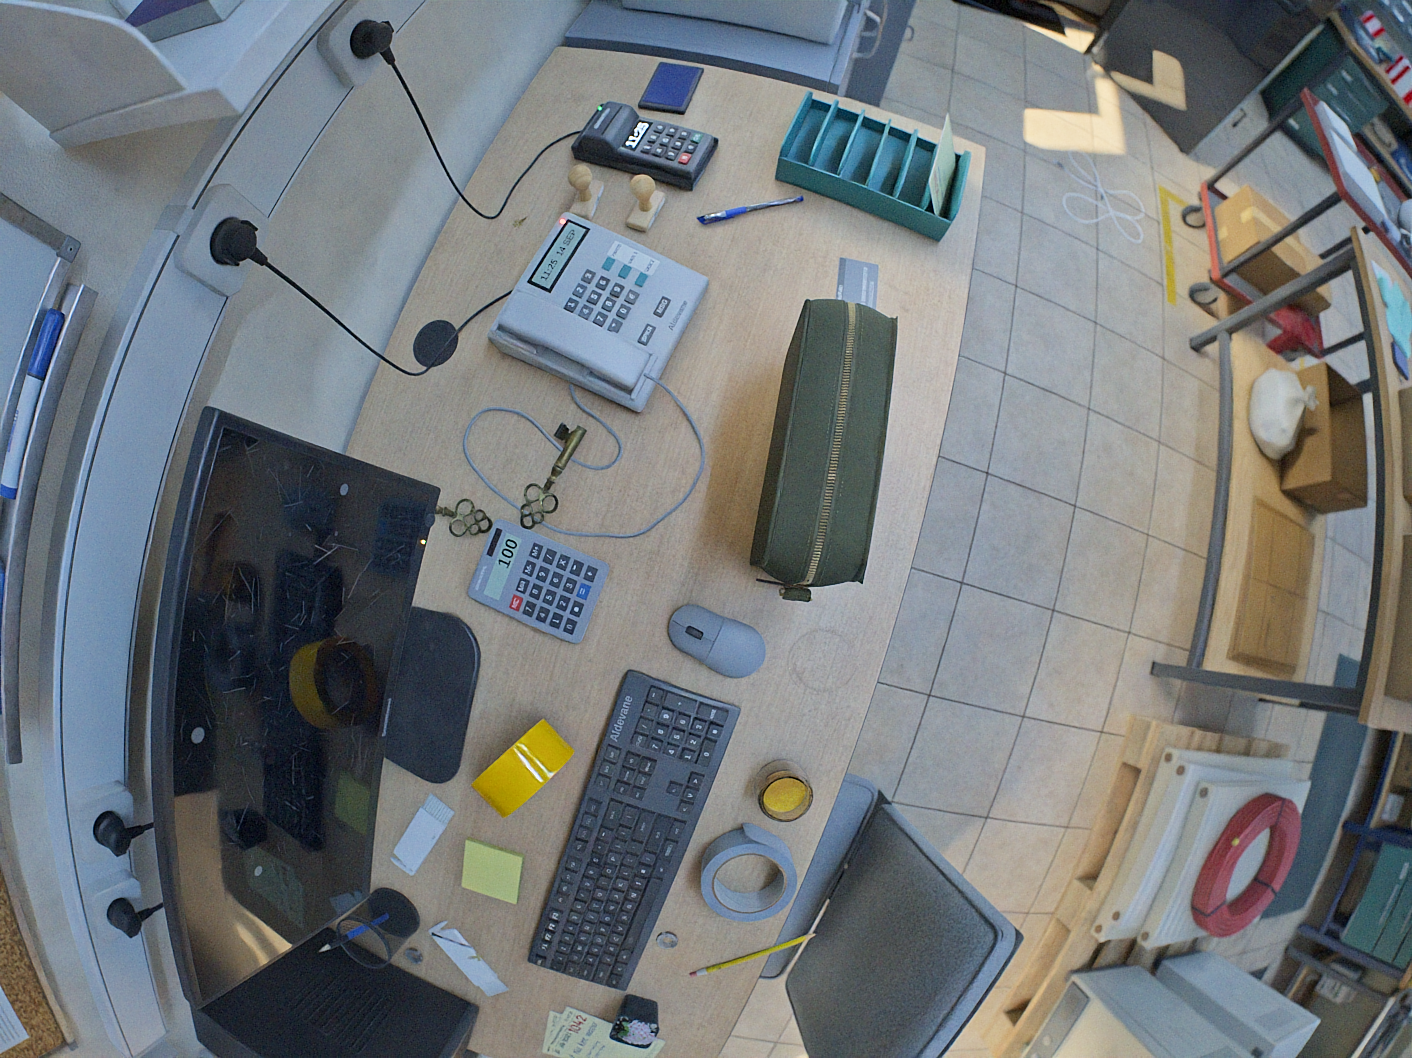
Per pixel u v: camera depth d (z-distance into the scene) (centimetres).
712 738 61.8
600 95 75.3
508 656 64.2
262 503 32.0
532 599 63.6
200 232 30.9
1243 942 117.0
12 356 18.7
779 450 53.9
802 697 63.7
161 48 14.6
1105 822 127.2
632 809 59.6
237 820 30.0
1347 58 95.2
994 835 129.8
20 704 21.6
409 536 51.4
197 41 14.4
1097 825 127.2
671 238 71.4
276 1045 31.2
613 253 66.3
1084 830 129.1
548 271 64.7
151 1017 24.6
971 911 52.8
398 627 52.0
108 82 11.8
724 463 67.3
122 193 24.7
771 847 56.9
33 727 22.8
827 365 49.8
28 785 20.7
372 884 59.3
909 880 66.9
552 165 73.3
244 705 31.6
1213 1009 71.8
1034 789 131.5
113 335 28.1
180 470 41.2
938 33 167.4
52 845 21.7
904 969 55.7
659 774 60.9
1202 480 143.5
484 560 63.8
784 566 49.3
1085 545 140.8
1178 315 151.4
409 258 69.3
